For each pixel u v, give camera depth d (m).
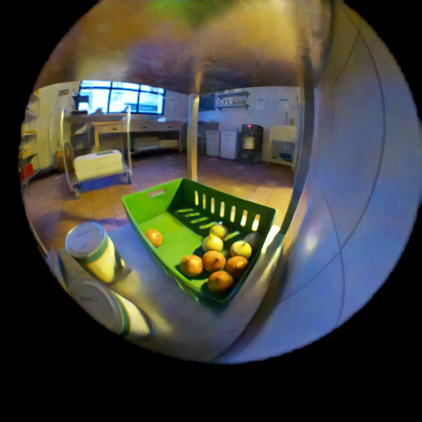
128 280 0.174
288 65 0.238
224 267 0.296
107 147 2.084
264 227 0.419
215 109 3.438
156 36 0.138
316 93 0.354
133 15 0.058
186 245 0.377
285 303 0.096
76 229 0.149
